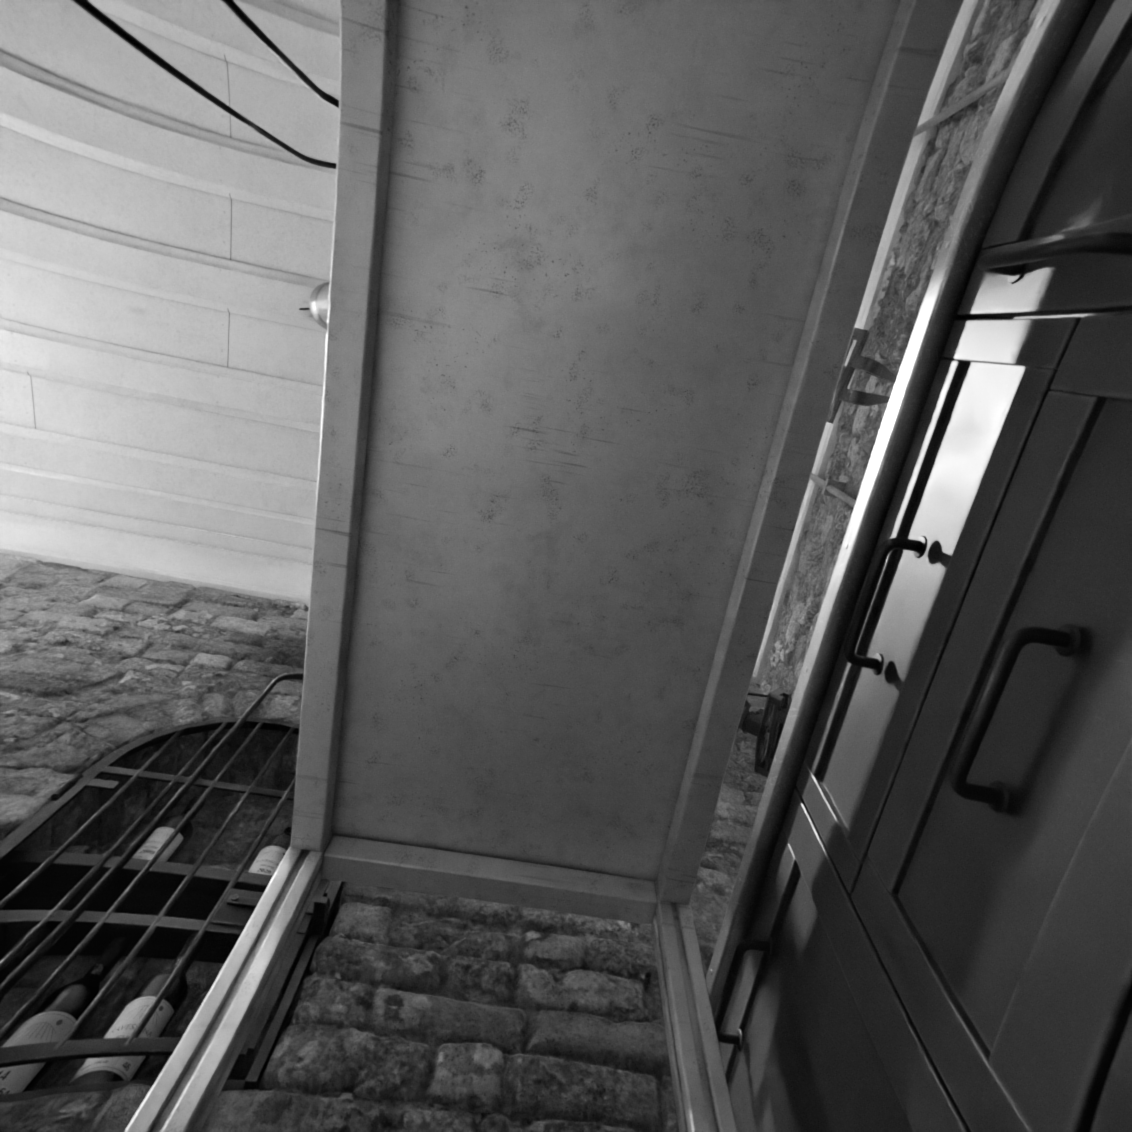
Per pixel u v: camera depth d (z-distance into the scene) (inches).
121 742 67.66
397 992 48.75
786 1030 31.38
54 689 72.66
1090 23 24.64
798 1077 29.82
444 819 35.60
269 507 102.62
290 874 33.00
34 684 73.08
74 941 58.22
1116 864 16.79
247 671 82.59
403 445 29.82
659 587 31.83
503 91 25.94
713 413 29.46
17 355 96.32
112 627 85.68
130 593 94.51
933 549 26.45
